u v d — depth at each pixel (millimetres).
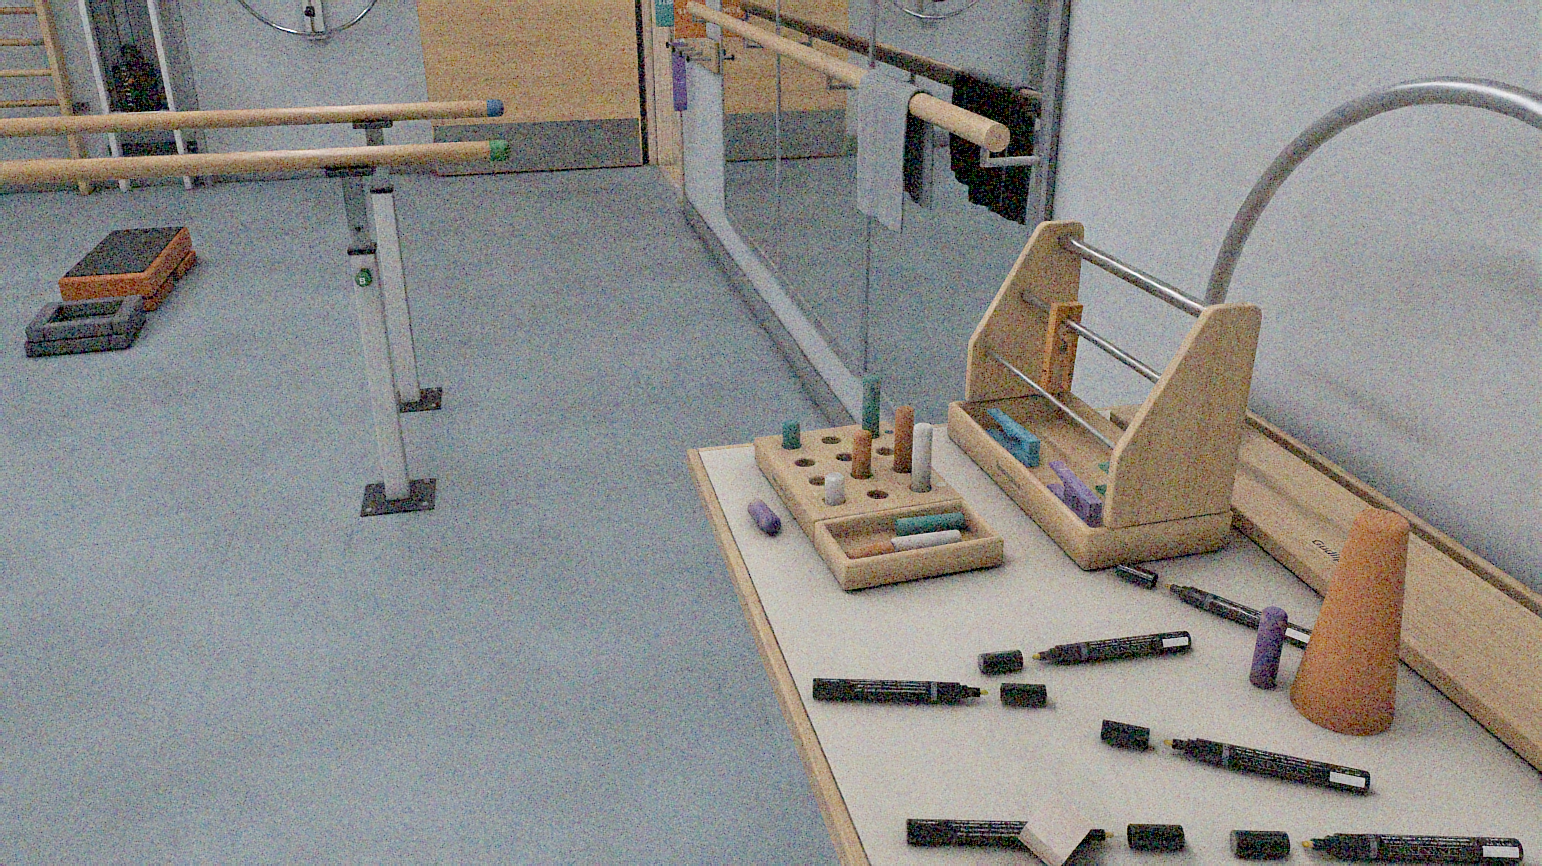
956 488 1230
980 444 1260
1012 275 1284
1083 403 1327
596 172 6503
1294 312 1310
